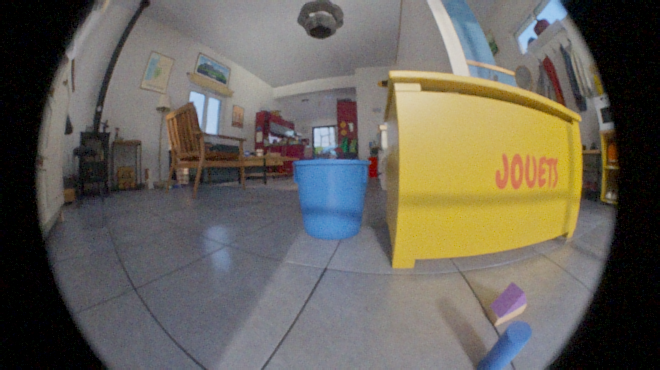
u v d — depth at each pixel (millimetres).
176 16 1455
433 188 333
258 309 236
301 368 129
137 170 1785
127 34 710
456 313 183
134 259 252
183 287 239
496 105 268
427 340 151
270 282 323
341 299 277
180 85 2431
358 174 554
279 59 4036
